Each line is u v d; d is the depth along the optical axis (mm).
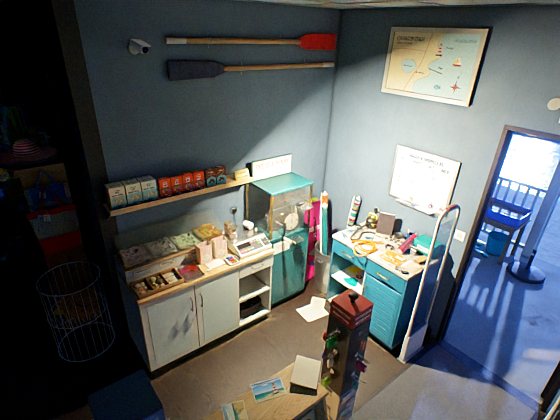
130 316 3072
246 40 2901
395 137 3322
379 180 3593
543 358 3383
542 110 2388
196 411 2812
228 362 3233
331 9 3356
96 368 3134
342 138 3834
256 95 3216
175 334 2991
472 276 4500
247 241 3281
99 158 2612
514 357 3383
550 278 4513
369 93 3421
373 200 3720
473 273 4558
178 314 2927
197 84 2847
